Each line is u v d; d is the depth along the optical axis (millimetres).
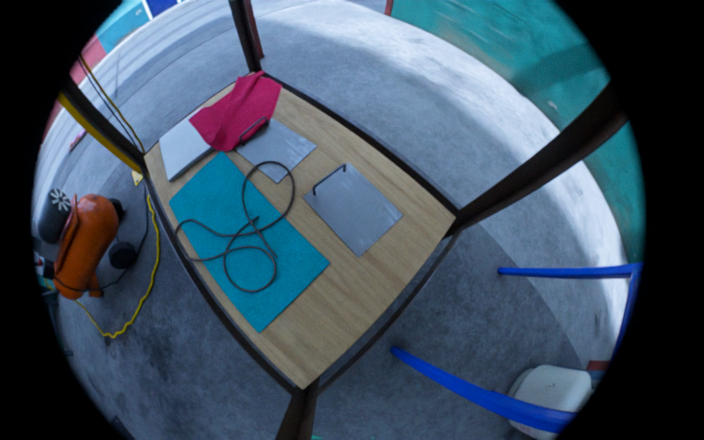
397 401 476
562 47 474
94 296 452
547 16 378
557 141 175
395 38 1130
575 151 153
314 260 404
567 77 610
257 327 356
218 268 390
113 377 376
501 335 537
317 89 869
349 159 485
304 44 1045
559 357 468
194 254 399
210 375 476
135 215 642
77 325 408
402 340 545
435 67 1010
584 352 440
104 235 426
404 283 396
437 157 759
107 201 464
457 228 498
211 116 519
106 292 516
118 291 529
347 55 995
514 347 516
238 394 464
